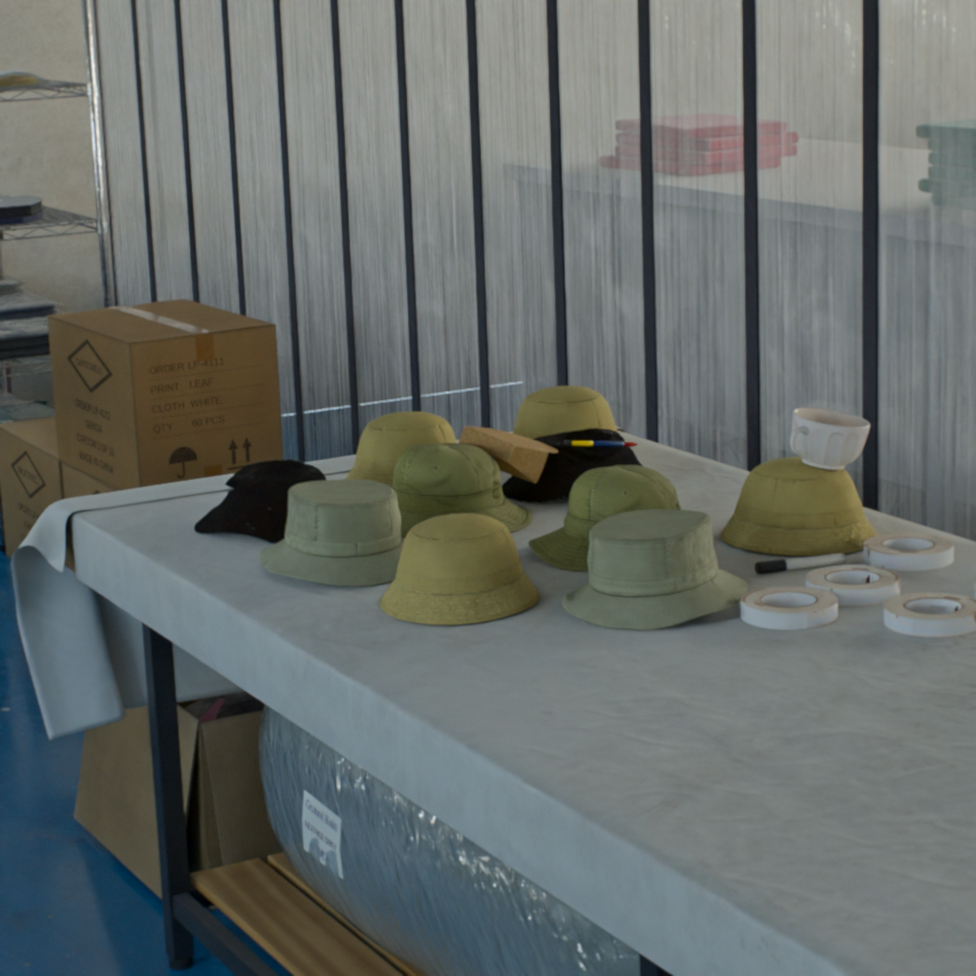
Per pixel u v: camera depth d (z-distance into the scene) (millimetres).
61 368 6219
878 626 3212
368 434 4101
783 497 3597
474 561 3318
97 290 8440
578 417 4252
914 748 2735
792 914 2290
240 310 7133
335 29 6261
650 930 2461
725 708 2907
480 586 3317
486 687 3017
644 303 5080
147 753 4466
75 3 8210
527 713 2910
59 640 4189
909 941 2221
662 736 2816
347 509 3516
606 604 3268
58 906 4394
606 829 2528
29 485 6654
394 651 3185
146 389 5811
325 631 3289
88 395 6068
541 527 3818
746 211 4692
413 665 3120
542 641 3204
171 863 4052
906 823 2513
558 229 5363
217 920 3953
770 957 2263
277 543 3650
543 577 3521
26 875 4548
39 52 8181
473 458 3805
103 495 4127
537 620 3303
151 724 4015
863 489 4477
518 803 2691
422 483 3770
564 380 5436
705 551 3306
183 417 5876
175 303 6366
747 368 4766
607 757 2745
